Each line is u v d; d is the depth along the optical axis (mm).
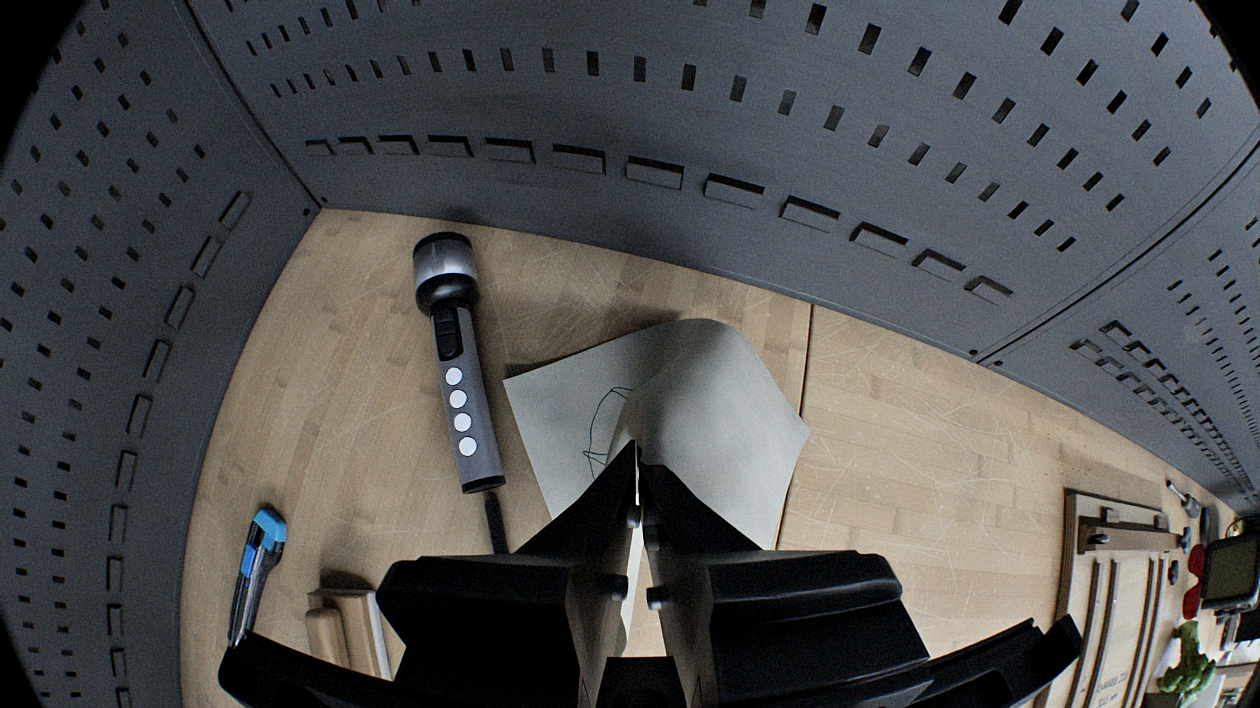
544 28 156
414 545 255
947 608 251
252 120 208
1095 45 55
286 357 294
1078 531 253
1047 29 68
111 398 135
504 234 339
